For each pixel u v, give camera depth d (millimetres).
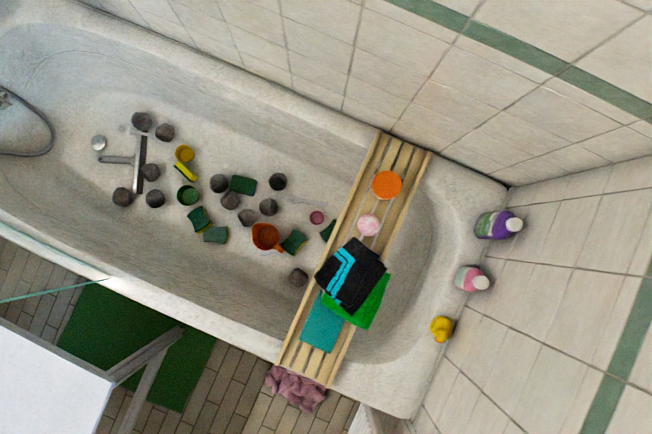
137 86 1700
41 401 1140
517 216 1195
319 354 1276
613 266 726
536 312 902
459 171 1309
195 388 1855
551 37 571
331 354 1276
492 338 1038
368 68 927
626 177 789
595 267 774
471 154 1182
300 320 1280
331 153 1540
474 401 990
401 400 1282
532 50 620
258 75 1313
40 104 1594
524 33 590
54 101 1638
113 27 1328
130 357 1363
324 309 1262
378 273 1212
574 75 630
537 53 621
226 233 1701
